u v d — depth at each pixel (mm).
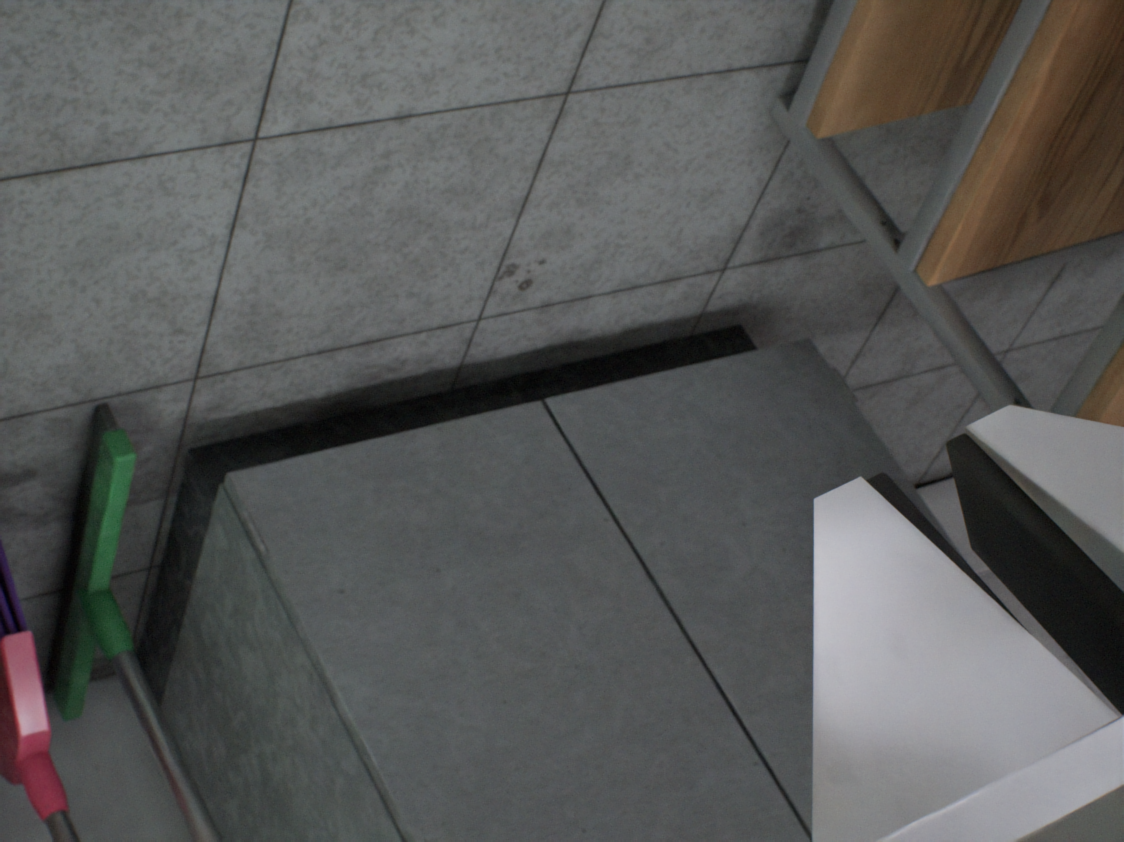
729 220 2087
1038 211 1821
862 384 2544
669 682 1841
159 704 2177
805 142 1928
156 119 1563
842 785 128
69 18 1436
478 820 1693
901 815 123
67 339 1722
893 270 1861
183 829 2117
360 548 1836
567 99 1796
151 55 1506
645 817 1742
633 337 2180
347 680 1743
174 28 1496
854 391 2549
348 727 1730
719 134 1954
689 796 1768
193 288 1752
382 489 1886
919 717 131
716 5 1790
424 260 1885
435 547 1861
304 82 1613
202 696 2023
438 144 1759
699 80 1869
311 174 1708
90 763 2133
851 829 124
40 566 1975
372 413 2033
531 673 1803
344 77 1631
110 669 2200
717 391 2093
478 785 1714
